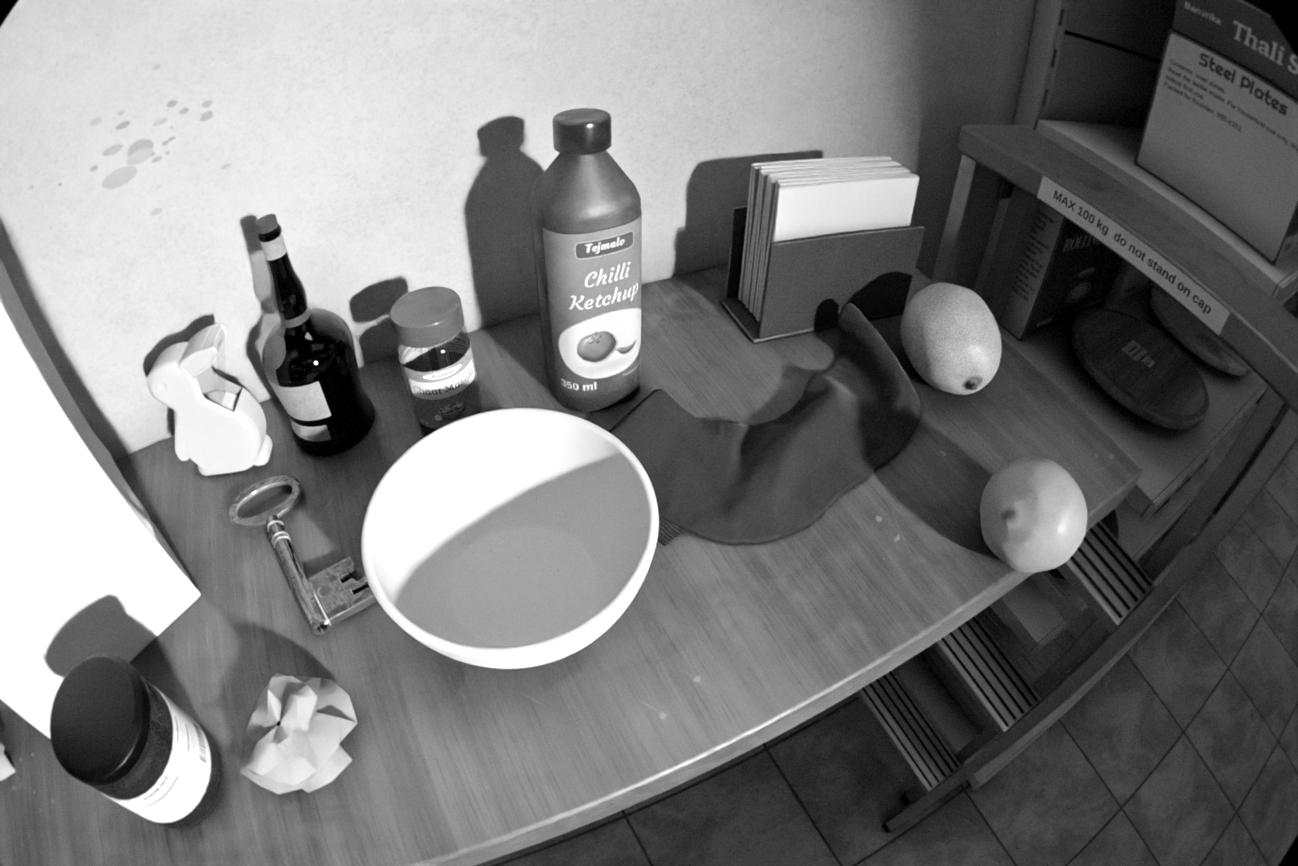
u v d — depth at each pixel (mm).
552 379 446
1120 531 953
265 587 345
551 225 351
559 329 401
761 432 429
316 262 413
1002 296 645
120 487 286
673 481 400
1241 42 332
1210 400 717
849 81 498
